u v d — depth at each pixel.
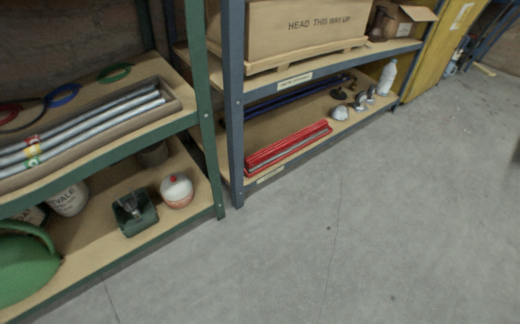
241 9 0.403
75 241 0.669
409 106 1.517
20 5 0.454
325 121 1.039
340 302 0.738
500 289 0.757
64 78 0.591
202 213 0.801
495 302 0.726
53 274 0.585
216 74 0.616
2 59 0.486
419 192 1.049
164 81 0.534
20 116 0.485
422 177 1.111
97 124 0.452
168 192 0.733
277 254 0.837
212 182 0.717
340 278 0.791
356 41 0.763
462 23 1.214
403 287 0.769
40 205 0.668
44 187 0.366
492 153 1.305
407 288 0.766
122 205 0.696
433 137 1.328
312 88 1.299
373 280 0.787
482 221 0.959
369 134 1.278
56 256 0.606
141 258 0.782
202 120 0.536
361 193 1.025
